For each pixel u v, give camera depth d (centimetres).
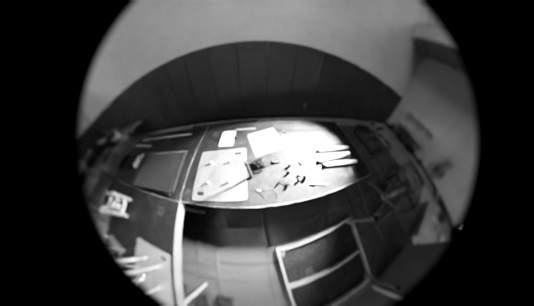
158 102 136.5
